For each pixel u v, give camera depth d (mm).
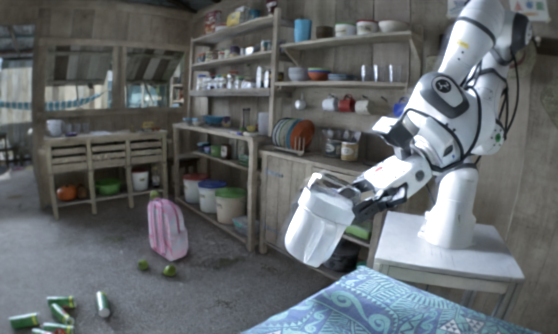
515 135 1295
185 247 2162
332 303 502
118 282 1752
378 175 535
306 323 448
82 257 1973
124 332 1312
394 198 469
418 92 544
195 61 3685
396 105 1619
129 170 3038
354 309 484
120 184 3082
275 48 2174
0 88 4796
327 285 1934
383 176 520
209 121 3118
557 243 1131
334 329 432
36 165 2646
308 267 2168
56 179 2849
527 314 1234
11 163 4680
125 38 3097
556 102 1056
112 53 3154
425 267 675
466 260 687
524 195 1279
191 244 2420
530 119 1222
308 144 2171
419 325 429
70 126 2874
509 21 584
